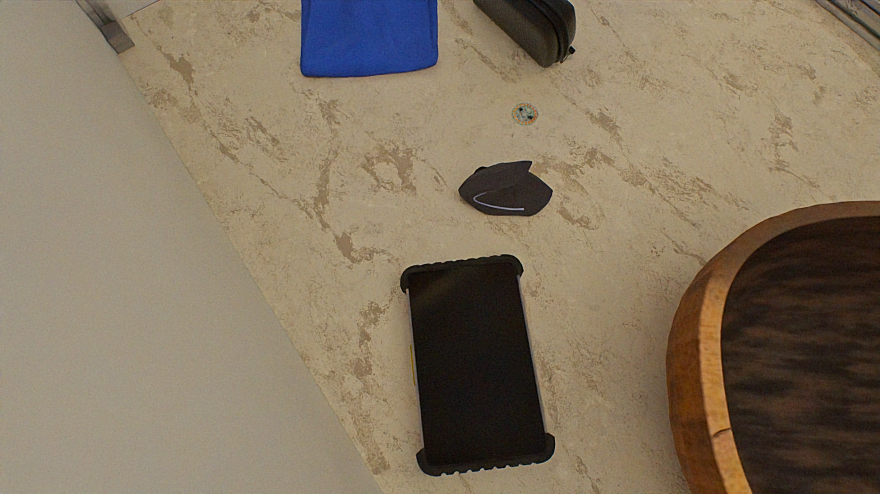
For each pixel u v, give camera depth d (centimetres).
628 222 63.2
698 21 74.3
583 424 54.9
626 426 54.8
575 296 59.9
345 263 61.6
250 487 22.5
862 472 51.1
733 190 64.6
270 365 40.9
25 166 21.5
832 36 73.1
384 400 56.0
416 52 70.9
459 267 57.8
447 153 66.9
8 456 11.4
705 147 66.9
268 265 61.6
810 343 55.4
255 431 27.7
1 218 17.2
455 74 71.4
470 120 68.7
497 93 70.2
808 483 50.7
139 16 75.6
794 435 52.4
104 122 39.7
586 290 60.2
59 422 13.6
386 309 59.6
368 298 60.1
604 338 58.2
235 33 74.3
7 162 20.2
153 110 69.7
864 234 47.3
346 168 66.3
